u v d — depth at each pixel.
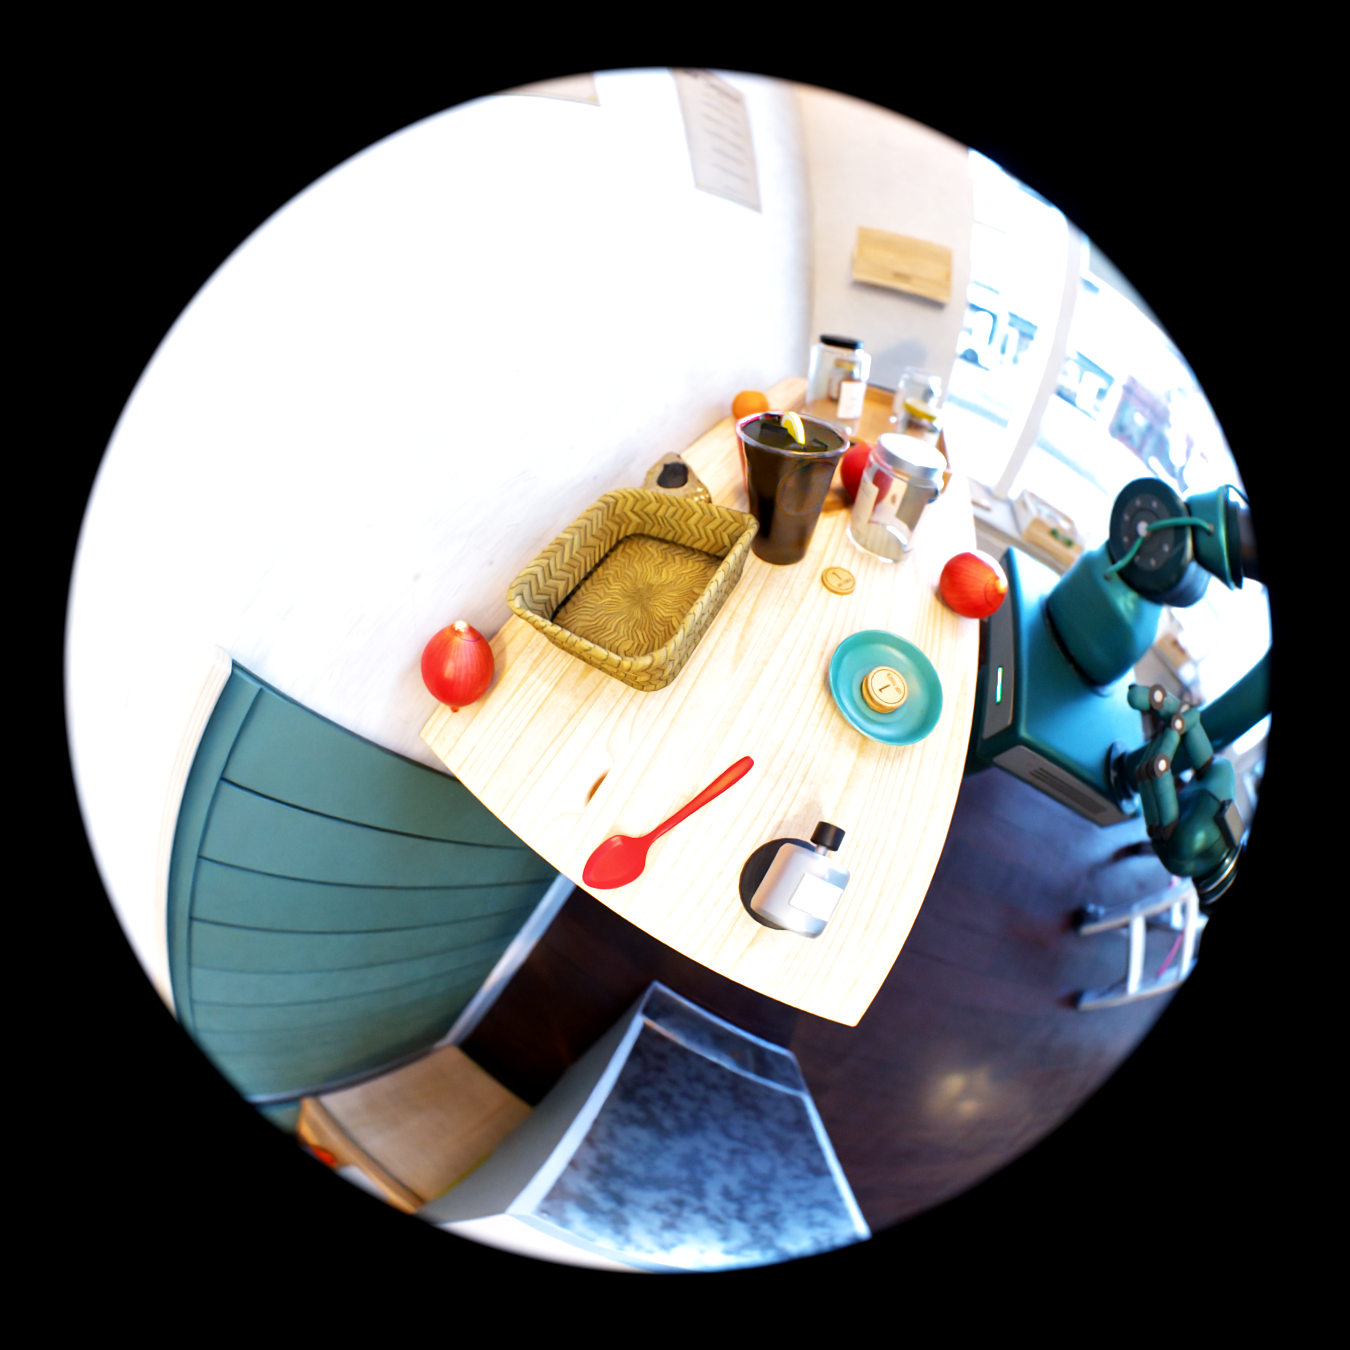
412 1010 0.368
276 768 0.157
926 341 0.542
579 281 0.197
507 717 0.296
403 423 0.169
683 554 0.357
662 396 0.394
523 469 0.287
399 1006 0.332
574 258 0.172
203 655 0.092
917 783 0.222
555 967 0.770
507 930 0.634
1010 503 0.887
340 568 0.179
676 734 0.270
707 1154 0.158
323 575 0.168
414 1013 0.374
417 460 0.195
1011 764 0.247
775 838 0.222
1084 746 0.188
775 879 0.163
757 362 0.554
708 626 0.306
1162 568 0.084
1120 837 0.523
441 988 0.448
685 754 0.262
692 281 0.295
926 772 0.225
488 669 0.283
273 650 0.147
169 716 0.066
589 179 0.098
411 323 0.122
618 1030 0.525
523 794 0.259
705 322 0.368
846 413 0.425
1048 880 0.604
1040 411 0.523
